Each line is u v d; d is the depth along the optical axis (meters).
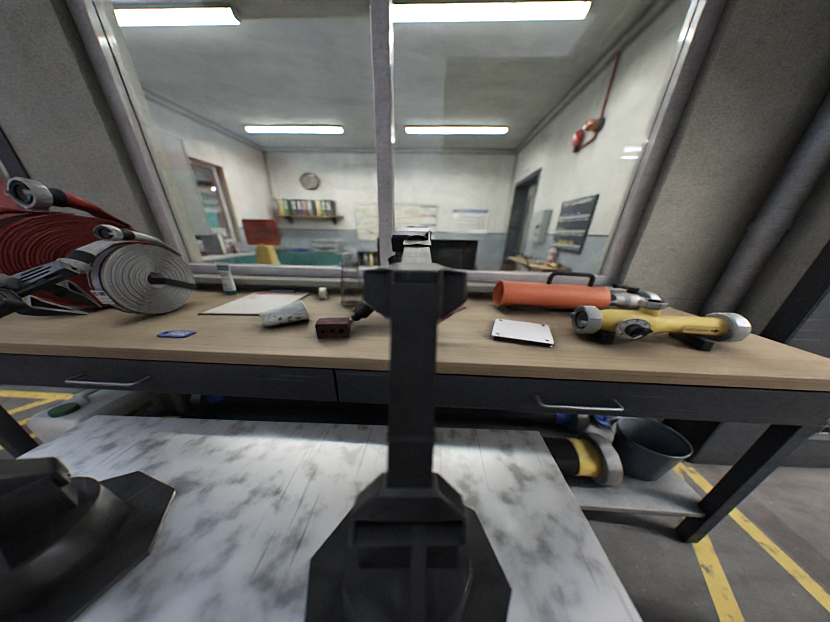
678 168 0.842
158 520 0.326
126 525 0.319
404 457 0.225
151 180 0.989
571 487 0.829
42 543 0.252
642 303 0.619
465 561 0.245
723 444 1.050
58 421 0.788
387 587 0.226
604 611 0.260
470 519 0.334
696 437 1.089
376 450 0.445
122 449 0.436
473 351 0.577
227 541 0.311
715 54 0.724
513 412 1.033
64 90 0.841
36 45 0.793
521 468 0.417
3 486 0.238
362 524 0.233
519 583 0.279
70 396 1.454
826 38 0.693
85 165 0.939
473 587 0.270
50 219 0.685
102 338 0.603
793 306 0.820
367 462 0.421
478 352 0.573
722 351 0.605
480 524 0.329
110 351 0.566
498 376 0.545
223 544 0.308
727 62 0.724
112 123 0.903
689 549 0.804
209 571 0.284
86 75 0.831
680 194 0.875
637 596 0.697
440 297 0.221
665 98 0.814
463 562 0.245
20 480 0.246
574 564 0.297
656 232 0.932
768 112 0.767
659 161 0.871
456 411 1.041
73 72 0.818
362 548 0.221
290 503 0.356
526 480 0.396
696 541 0.808
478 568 0.286
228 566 0.288
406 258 0.357
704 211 0.894
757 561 0.778
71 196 0.722
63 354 0.577
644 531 0.851
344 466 0.413
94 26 0.802
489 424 1.095
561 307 0.862
